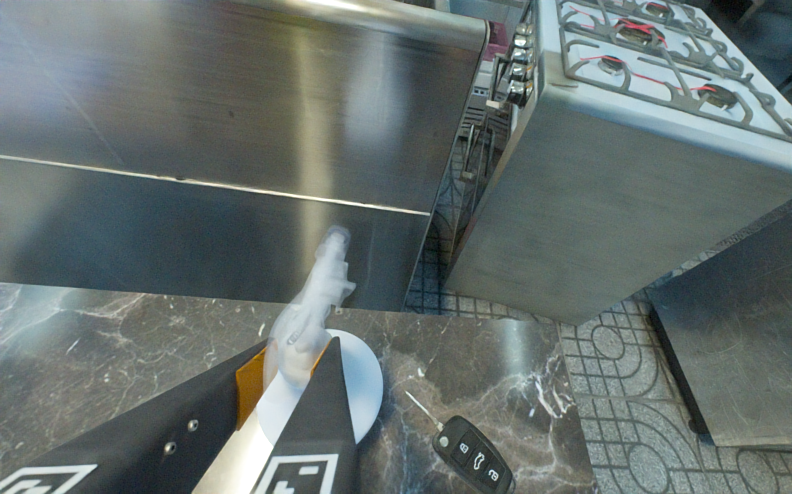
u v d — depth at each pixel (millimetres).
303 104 259
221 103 260
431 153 295
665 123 562
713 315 1001
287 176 325
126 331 290
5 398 249
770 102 644
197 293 565
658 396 1115
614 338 1220
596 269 926
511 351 341
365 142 287
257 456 254
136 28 216
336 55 226
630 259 861
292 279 508
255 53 227
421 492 258
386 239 408
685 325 1086
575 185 712
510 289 1117
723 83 730
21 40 225
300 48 223
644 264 864
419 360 319
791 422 790
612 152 631
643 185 674
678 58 743
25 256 476
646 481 955
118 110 269
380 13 203
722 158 592
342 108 260
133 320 296
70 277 529
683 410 1101
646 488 944
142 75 243
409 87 244
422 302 1171
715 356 981
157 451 74
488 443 276
